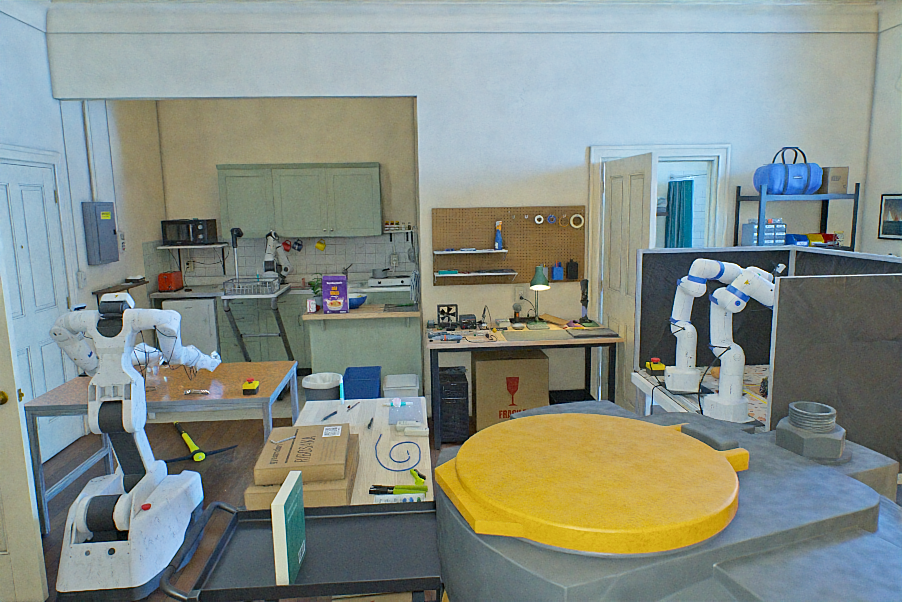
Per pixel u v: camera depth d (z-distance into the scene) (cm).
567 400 491.5
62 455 433.2
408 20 447.7
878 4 458.0
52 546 315.6
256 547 168.8
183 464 414.1
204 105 628.7
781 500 104.7
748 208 490.0
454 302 485.2
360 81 454.8
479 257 478.9
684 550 90.2
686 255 298.4
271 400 326.4
